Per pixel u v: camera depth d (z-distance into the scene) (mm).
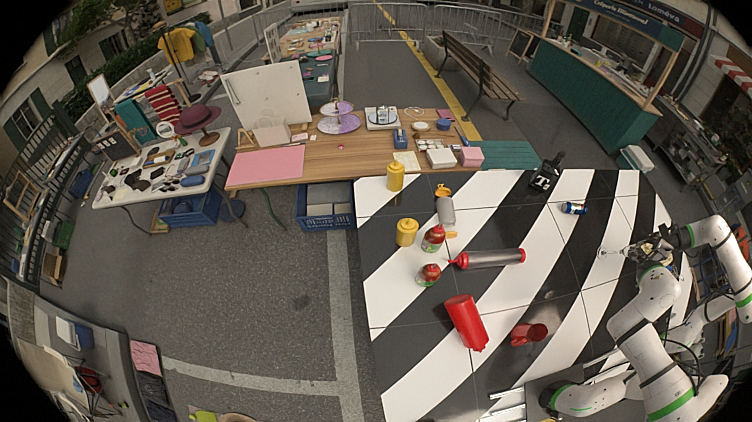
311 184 2050
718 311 370
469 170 1280
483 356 741
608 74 1965
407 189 1123
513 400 624
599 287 863
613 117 2149
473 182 1151
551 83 3042
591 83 2273
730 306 307
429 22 5466
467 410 616
